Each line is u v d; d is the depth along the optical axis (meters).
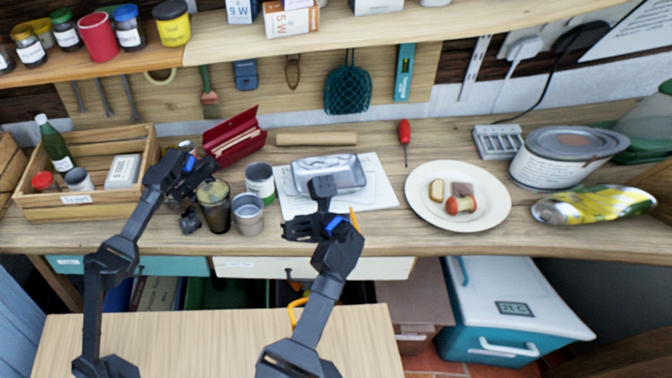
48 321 1.314
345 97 1.212
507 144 1.096
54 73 1.117
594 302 1.374
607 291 1.337
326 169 1.192
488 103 1.210
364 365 1.007
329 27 0.951
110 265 0.917
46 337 1.277
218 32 1.054
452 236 0.978
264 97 1.321
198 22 1.116
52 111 1.539
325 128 1.330
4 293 1.306
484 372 1.507
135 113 1.419
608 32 1.056
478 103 1.216
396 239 1.014
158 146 1.391
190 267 1.258
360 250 0.771
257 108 1.249
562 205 0.902
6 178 1.432
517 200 0.997
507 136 1.103
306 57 1.198
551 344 1.311
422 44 1.102
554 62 1.083
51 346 1.253
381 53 1.146
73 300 1.579
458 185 1.051
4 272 1.311
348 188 1.083
